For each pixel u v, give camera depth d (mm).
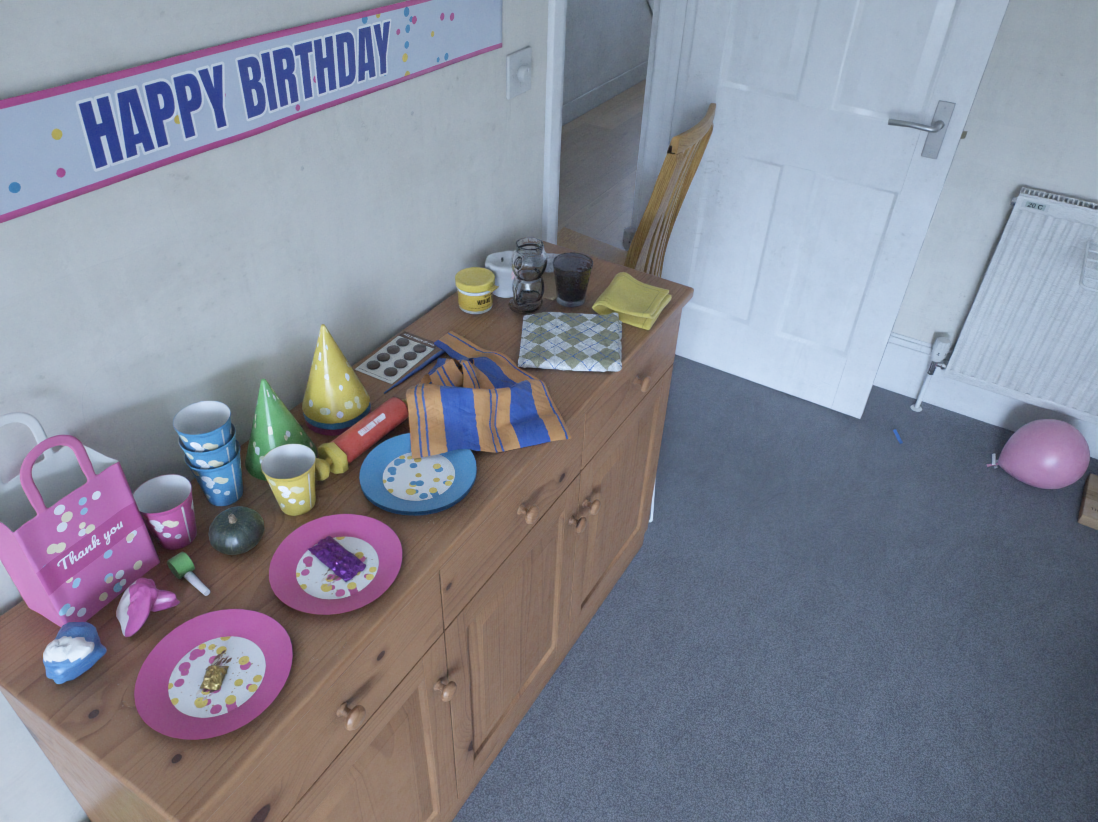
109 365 1086
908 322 2757
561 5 1695
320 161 1285
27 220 928
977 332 2572
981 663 2030
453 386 1368
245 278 1236
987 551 2323
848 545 2322
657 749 1824
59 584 994
